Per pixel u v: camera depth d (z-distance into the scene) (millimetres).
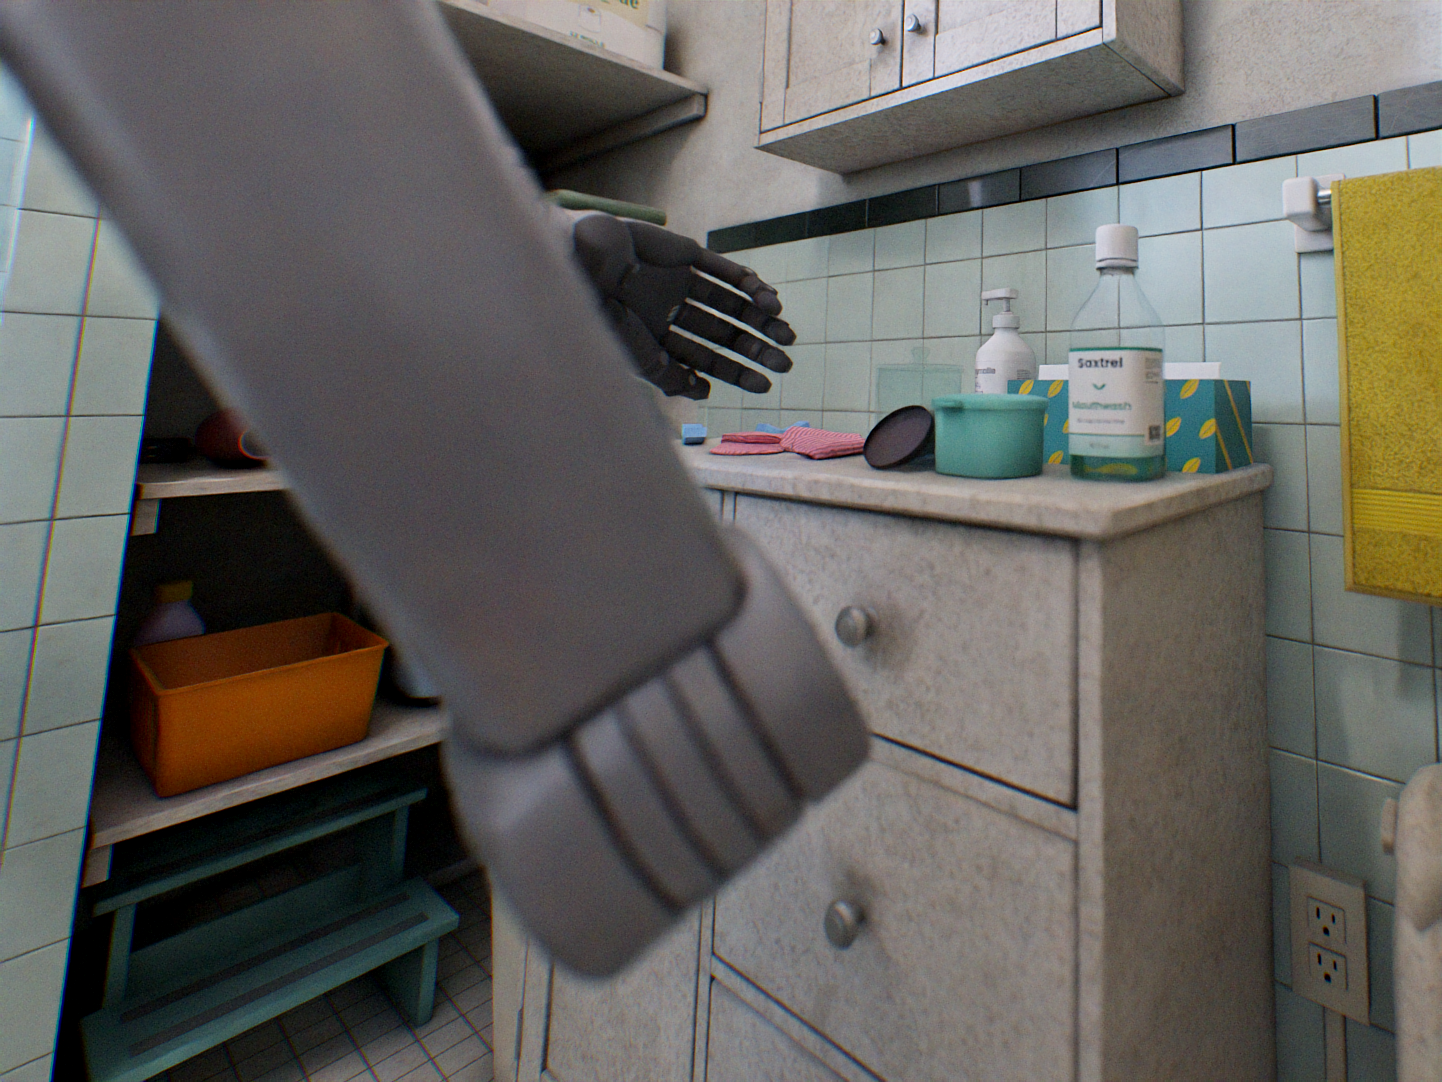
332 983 990
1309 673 749
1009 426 622
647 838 223
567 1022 818
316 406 198
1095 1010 466
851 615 585
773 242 1318
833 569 638
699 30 1547
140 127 183
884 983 563
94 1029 906
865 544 620
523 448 221
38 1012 770
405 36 212
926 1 920
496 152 225
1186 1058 556
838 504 630
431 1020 1079
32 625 781
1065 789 493
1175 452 687
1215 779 630
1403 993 496
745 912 660
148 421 1341
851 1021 578
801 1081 602
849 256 1204
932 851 550
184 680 1073
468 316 216
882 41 950
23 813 770
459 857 1410
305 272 198
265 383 193
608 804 221
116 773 952
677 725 233
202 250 188
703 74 1522
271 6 197
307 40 200
